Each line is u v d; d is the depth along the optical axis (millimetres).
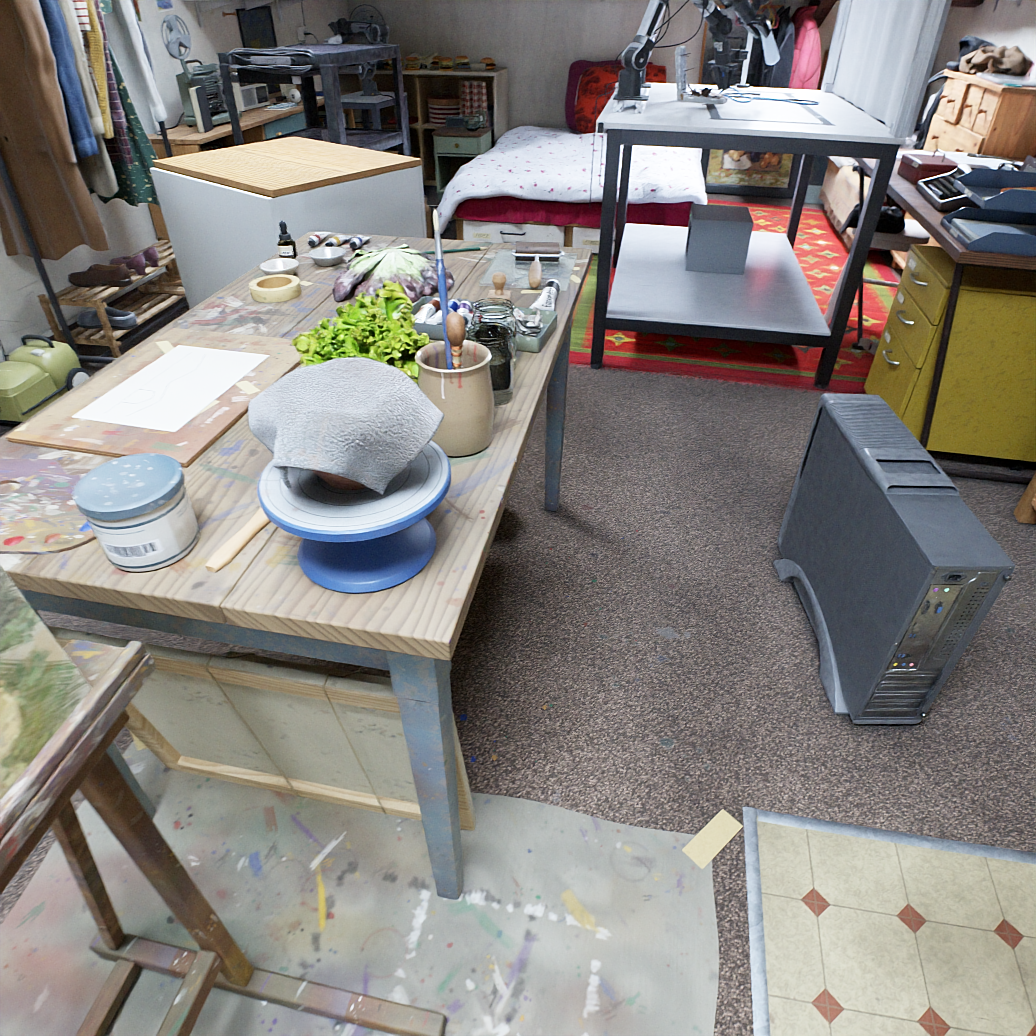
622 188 3570
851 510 1480
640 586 1815
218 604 709
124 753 1406
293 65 2847
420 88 5061
